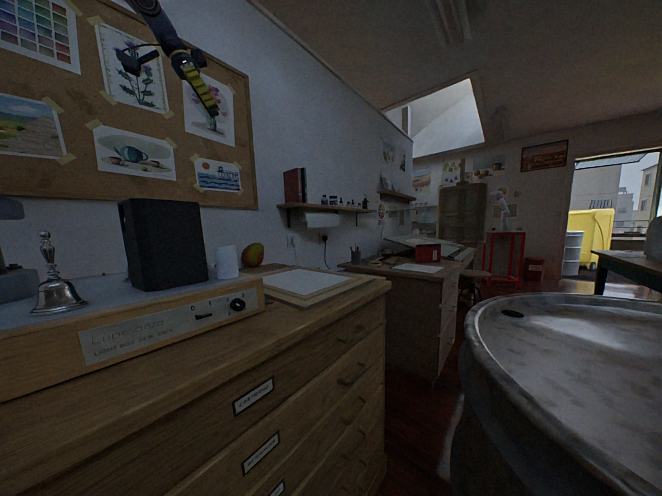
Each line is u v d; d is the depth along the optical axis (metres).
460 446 0.401
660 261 1.357
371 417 0.701
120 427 0.206
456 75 2.098
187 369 0.278
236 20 0.938
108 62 0.636
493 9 1.430
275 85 1.122
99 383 0.251
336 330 0.512
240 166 0.995
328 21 1.507
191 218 0.403
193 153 0.842
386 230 2.305
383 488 0.783
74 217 0.616
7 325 0.233
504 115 2.810
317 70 1.352
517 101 2.559
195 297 0.359
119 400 0.225
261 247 1.031
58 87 0.565
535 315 0.451
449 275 1.227
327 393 0.500
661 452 0.168
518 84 2.239
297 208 1.256
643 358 0.291
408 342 1.319
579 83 2.213
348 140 1.662
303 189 1.149
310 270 0.874
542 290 3.056
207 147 0.880
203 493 0.287
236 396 0.319
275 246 1.196
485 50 1.788
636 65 1.930
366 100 1.804
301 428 0.437
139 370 0.276
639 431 0.188
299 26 1.539
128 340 0.292
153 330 0.314
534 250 3.785
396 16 1.480
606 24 1.521
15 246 0.535
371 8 1.420
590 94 2.407
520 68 2.001
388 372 1.440
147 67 0.710
